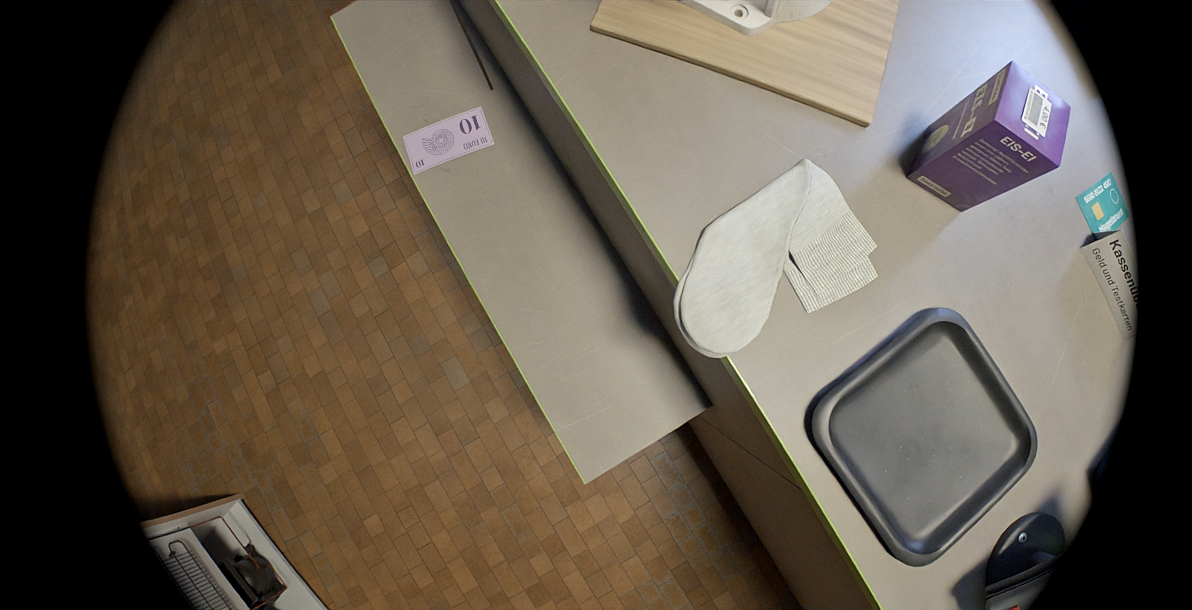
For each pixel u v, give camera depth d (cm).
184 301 136.6
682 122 40.1
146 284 137.8
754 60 39.8
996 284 37.5
